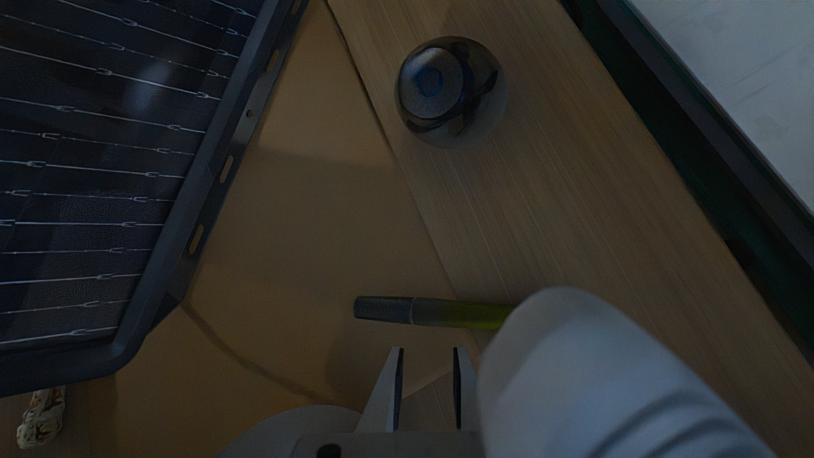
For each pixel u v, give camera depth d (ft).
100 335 1.032
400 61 1.309
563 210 1.025
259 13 1.237
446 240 1.091
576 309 0.198
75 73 0.953
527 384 0.177
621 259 0.954
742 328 0.849
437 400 0.982
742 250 1.232
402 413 0.997
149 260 1.081
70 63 0.945
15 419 1.346
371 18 1.398
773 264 2.514
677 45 0.981
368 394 1.033
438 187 1.143
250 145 1.391
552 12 1.198
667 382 0.174
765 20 0.938
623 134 1.036
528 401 0.173
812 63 0.884
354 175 1.232
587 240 0.988
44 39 0.910
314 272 1.179
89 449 1.229
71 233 0.973
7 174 0.886
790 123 0.863
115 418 1.233
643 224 0.962
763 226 2.587
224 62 1.190
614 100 1.068
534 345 0.186
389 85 1.294
